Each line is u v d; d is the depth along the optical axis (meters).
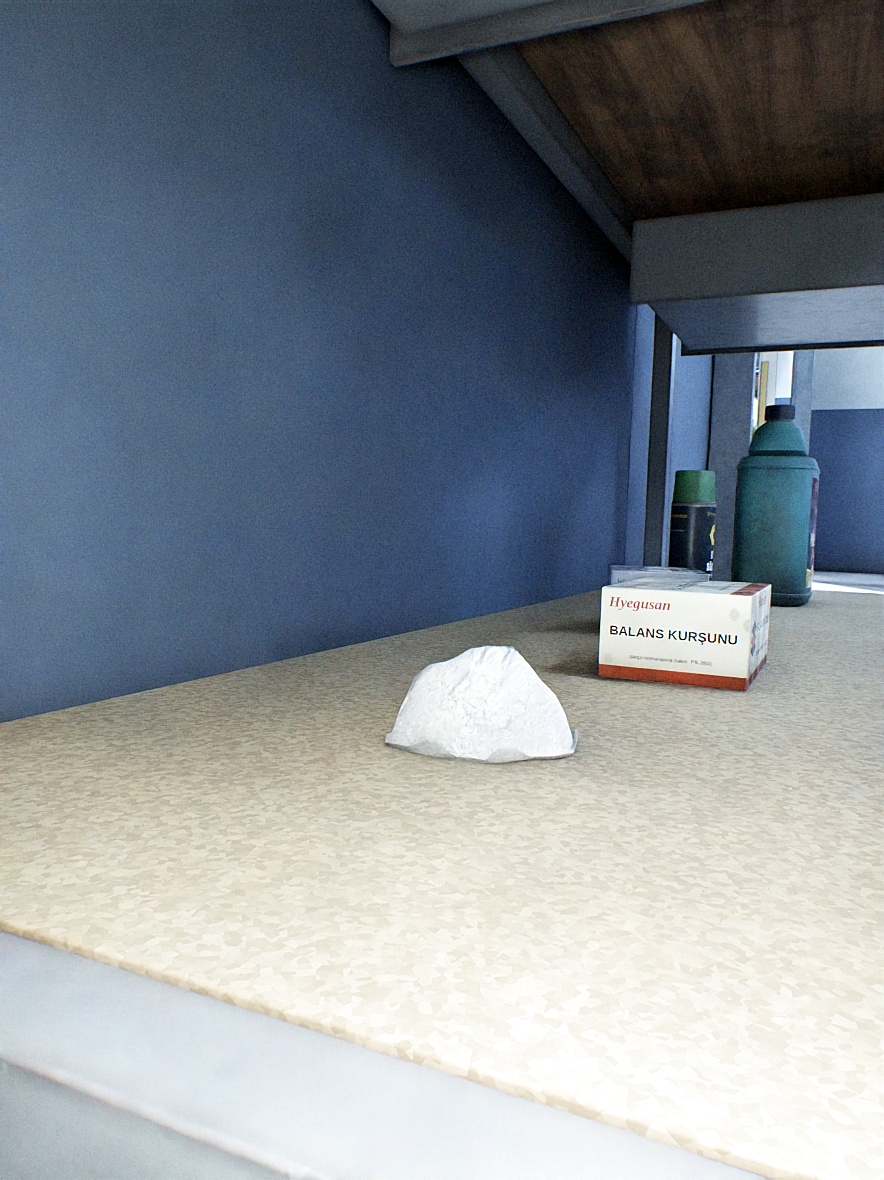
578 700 0.591
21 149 0.522
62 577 0.569
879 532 6.480
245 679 0.629
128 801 0.358
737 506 1.392
